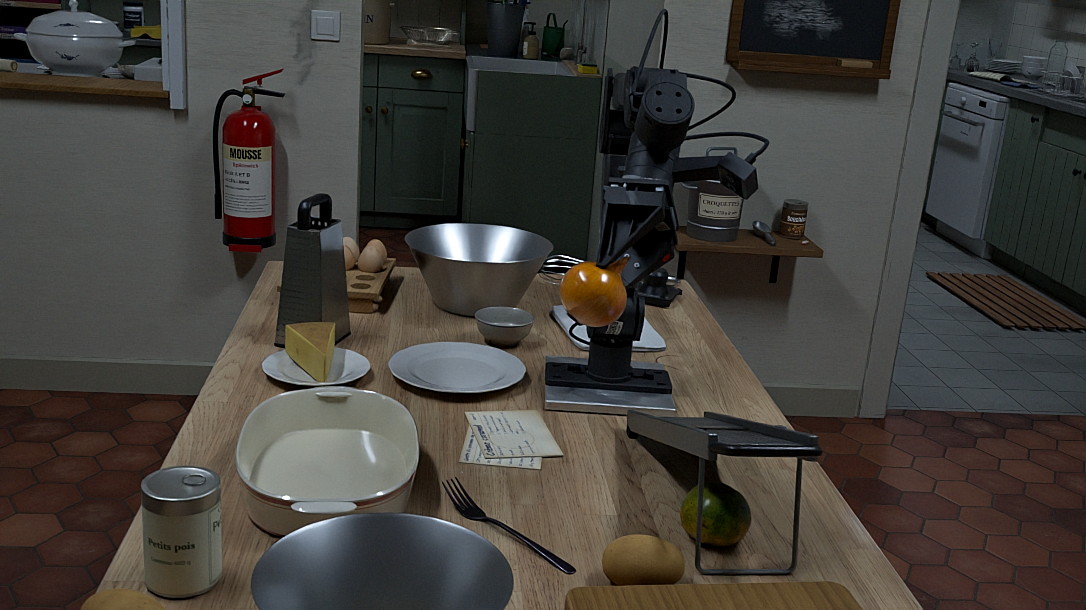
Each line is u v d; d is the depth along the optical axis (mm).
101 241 3348
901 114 3449
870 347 3669
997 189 5834
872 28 3346
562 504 1355
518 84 4702
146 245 3364
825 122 3436
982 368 4314
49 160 3262
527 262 1944
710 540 1266
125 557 1172
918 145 3468
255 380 1649
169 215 3343
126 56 5243
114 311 3418
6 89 3190
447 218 5690
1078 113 5096
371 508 1223
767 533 1325
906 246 3568
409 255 5217
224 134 3148
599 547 1265
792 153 3456
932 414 3825
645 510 1357
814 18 3322
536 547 1240
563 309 2042
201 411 1531
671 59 3334
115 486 2918
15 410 3308
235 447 1435
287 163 3327
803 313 3624
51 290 3380
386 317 1962
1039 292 5435
